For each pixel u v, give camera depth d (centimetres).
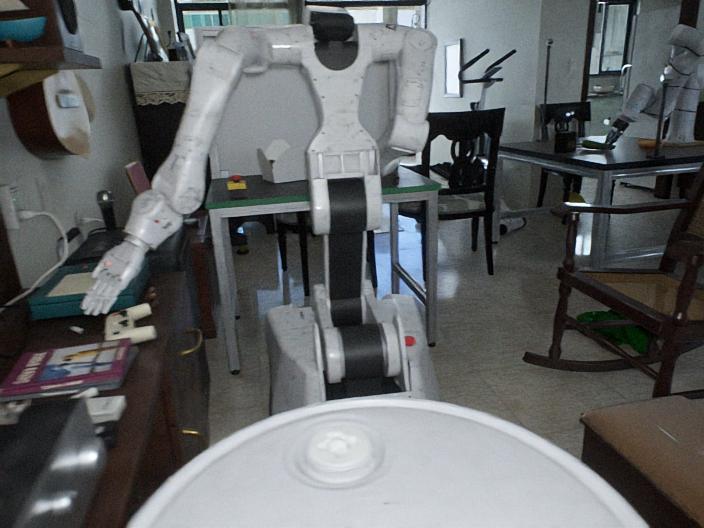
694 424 128.8
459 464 53.5
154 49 327.2
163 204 117.3
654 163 259.8
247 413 189.9
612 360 206.6
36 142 137.7
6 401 87.6
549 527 45.5
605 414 136.0
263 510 48.8
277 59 141.9
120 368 90.7
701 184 186.4
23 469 52.5
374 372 143.0
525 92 443.6
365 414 62.4
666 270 194.5
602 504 47.9
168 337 108.7
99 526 61.0
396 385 159.1
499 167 360.0
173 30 552.1
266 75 241.7
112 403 81.8
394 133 135.1
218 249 200.2
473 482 51.0
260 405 194.4
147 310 117.0
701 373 202.0
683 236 188.4
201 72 113.1
